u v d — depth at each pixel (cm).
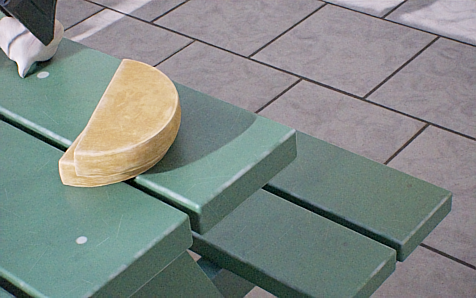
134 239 72.4
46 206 76.7
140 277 72.0
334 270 108.7
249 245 113.5
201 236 115.6
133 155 74.7
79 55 97.0
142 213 74.9
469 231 175.2
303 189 121.5
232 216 118.2
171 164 80.0
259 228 115.9
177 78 229.2
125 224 74.0
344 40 237.9
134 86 80.4
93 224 74.3
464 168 190.9
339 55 232.0
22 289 69.7
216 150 81.2
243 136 82.5
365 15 247.8
